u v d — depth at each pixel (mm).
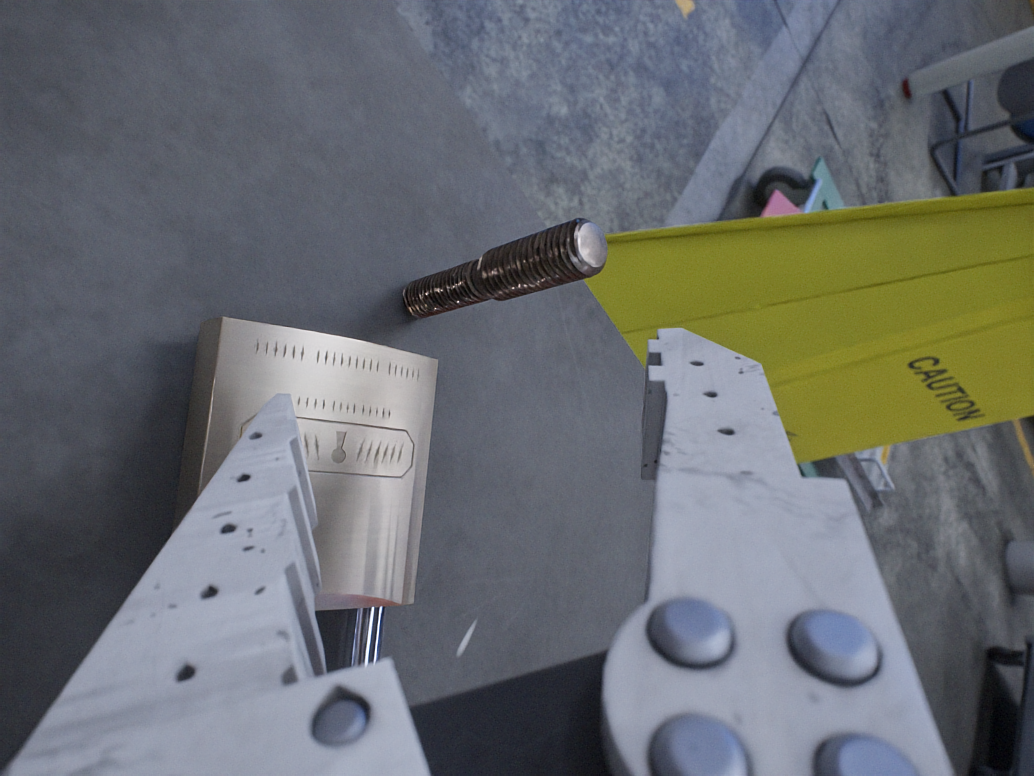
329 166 172
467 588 183
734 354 113
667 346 116
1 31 129
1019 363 752
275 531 81
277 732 52
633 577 228
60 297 130
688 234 1042
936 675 2418
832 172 2233
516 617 193
